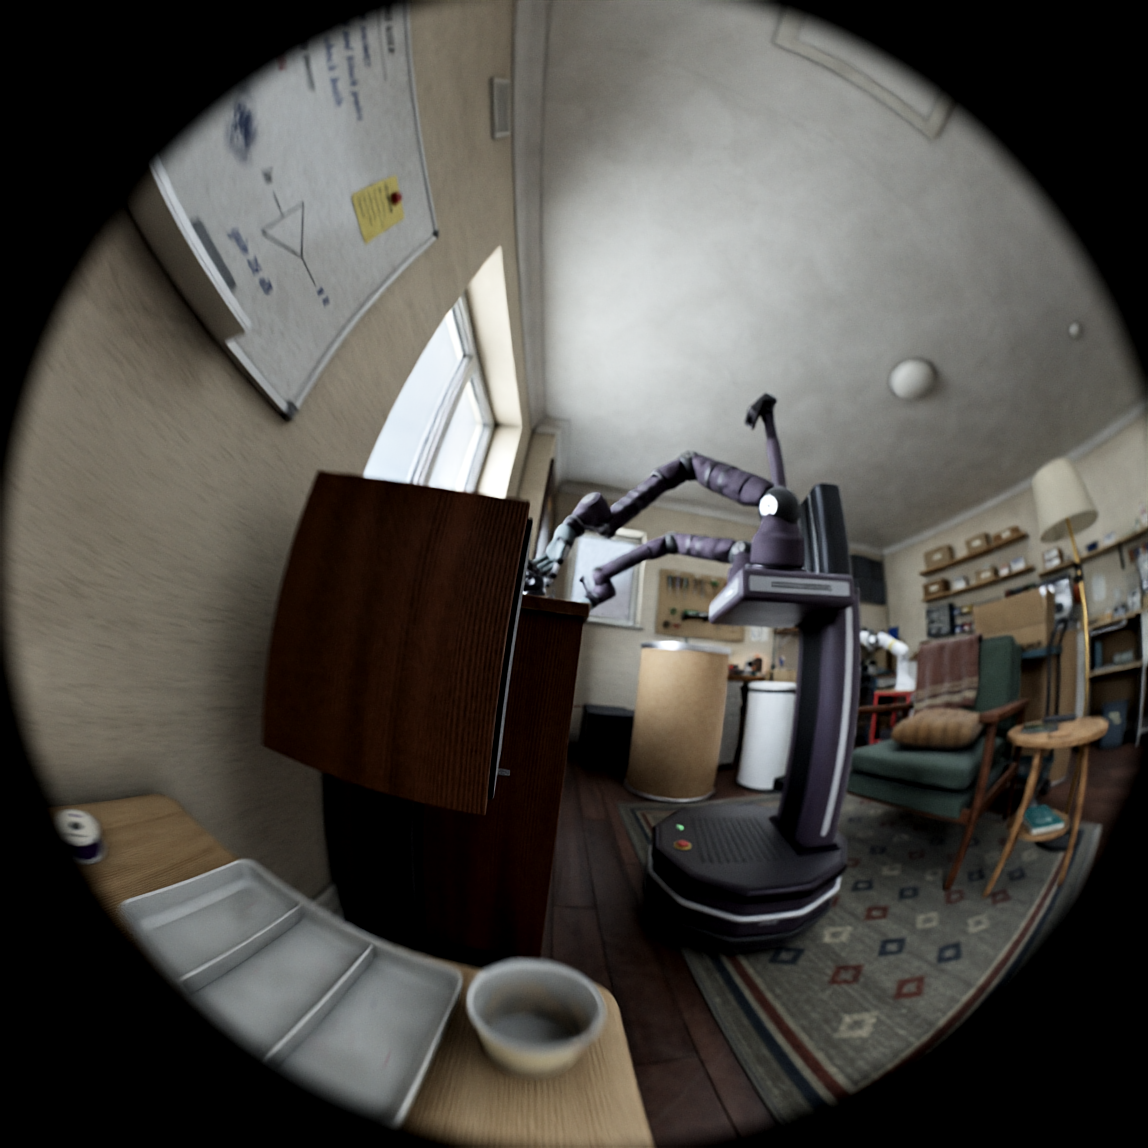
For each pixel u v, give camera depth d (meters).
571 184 0.756
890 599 3.224
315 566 0.270
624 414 2.201
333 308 0.325
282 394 0.298
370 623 0.271
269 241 0.148
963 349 0.786
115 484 0.085
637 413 2.171
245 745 0.273
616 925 0.563
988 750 0.392
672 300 1.285
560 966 0.103
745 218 0.775
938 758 0.586
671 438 2.378
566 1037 0.062
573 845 1.020
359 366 0.460
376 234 0.320
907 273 0.646
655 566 3.154
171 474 0.160
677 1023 0.206
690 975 0.350
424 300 0.583
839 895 0.506
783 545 0.716
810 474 2.415
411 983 0.082
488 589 0.302
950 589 2.262
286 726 0.223
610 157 0.623
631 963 0.411
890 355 1.120
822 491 0.846
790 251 0.850
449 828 0.451
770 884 0.451
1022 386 0.640
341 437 0.473
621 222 0.920
